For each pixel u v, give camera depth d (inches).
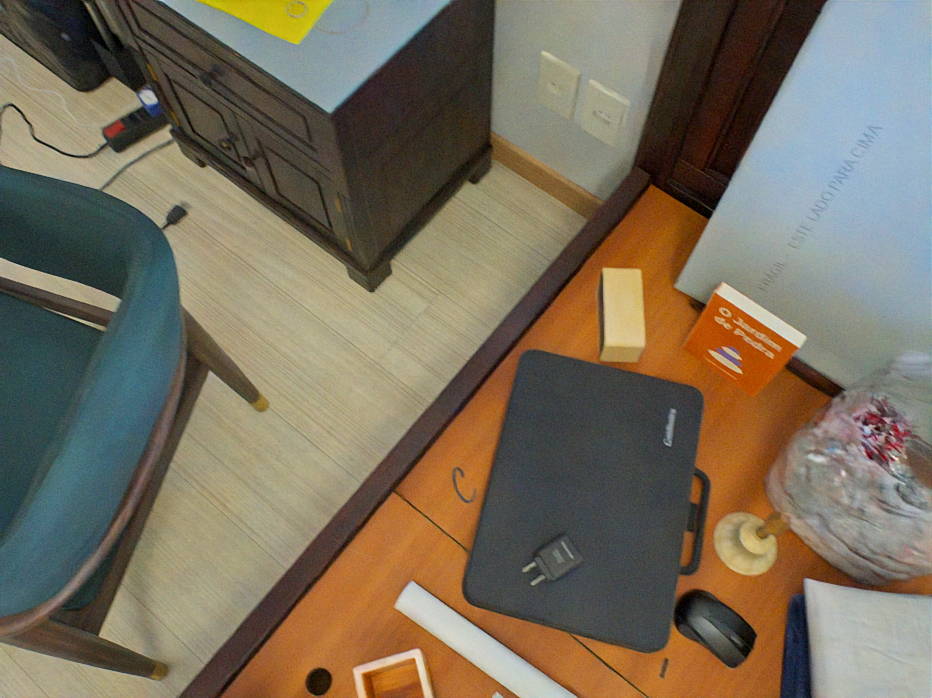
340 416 59.06
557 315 48.55
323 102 43.09
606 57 51.23
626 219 51.28
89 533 29.01
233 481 57.14
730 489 44.15
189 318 43.90
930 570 42.32
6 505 40.13
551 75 55.52
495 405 46.24
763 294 44.47
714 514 43.60
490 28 53.48
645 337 47.91
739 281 44.66
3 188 32.25
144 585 54.28
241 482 57.11
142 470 36.52
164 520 56.06
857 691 35.55
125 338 27.22
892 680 35.74
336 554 42.73
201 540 55.48
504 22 55.17
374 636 41.21
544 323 48.34
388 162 52.76
